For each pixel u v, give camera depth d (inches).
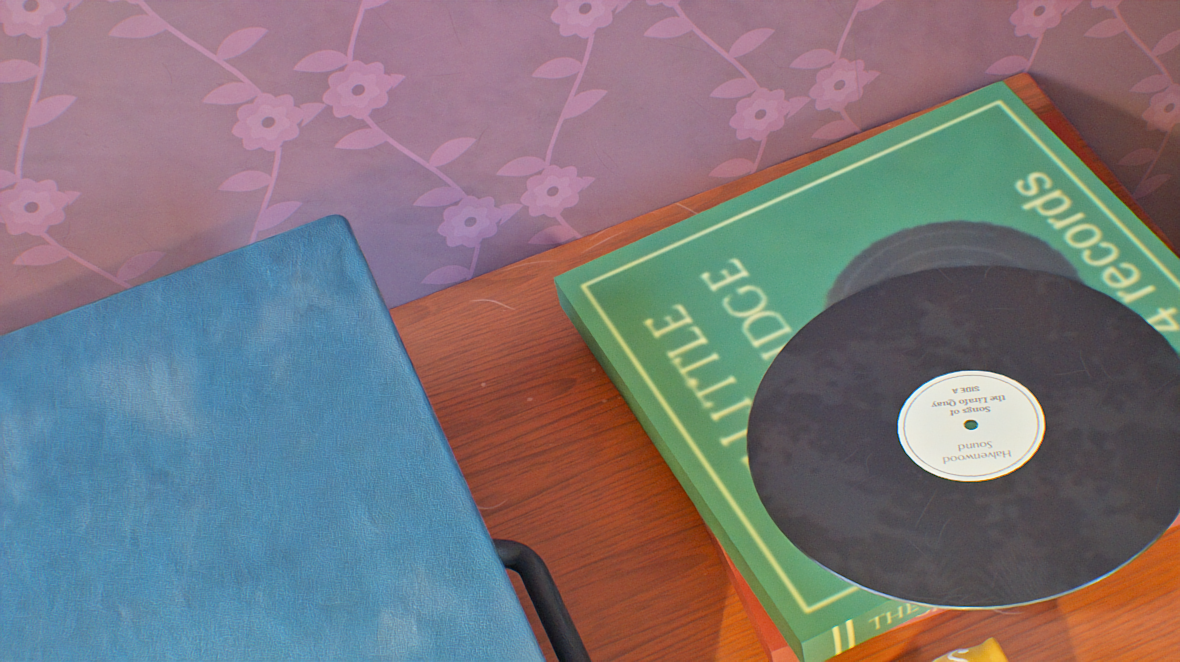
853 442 49.90
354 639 40.85
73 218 52.32
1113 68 61.34
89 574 42.85
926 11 57.55
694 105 56.84
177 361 46.40
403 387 44.94
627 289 54.30
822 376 51.35
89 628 41.95
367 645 40.72
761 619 48.31
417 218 56.03
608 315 53.80
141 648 41.45
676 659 48.90
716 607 49.68
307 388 45.32
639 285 54.33
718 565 50.46
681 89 56.34
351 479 43.49
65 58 49.44
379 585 41.61
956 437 49.54
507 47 53.55
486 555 41.72
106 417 45.61
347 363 45.63
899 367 51.19
